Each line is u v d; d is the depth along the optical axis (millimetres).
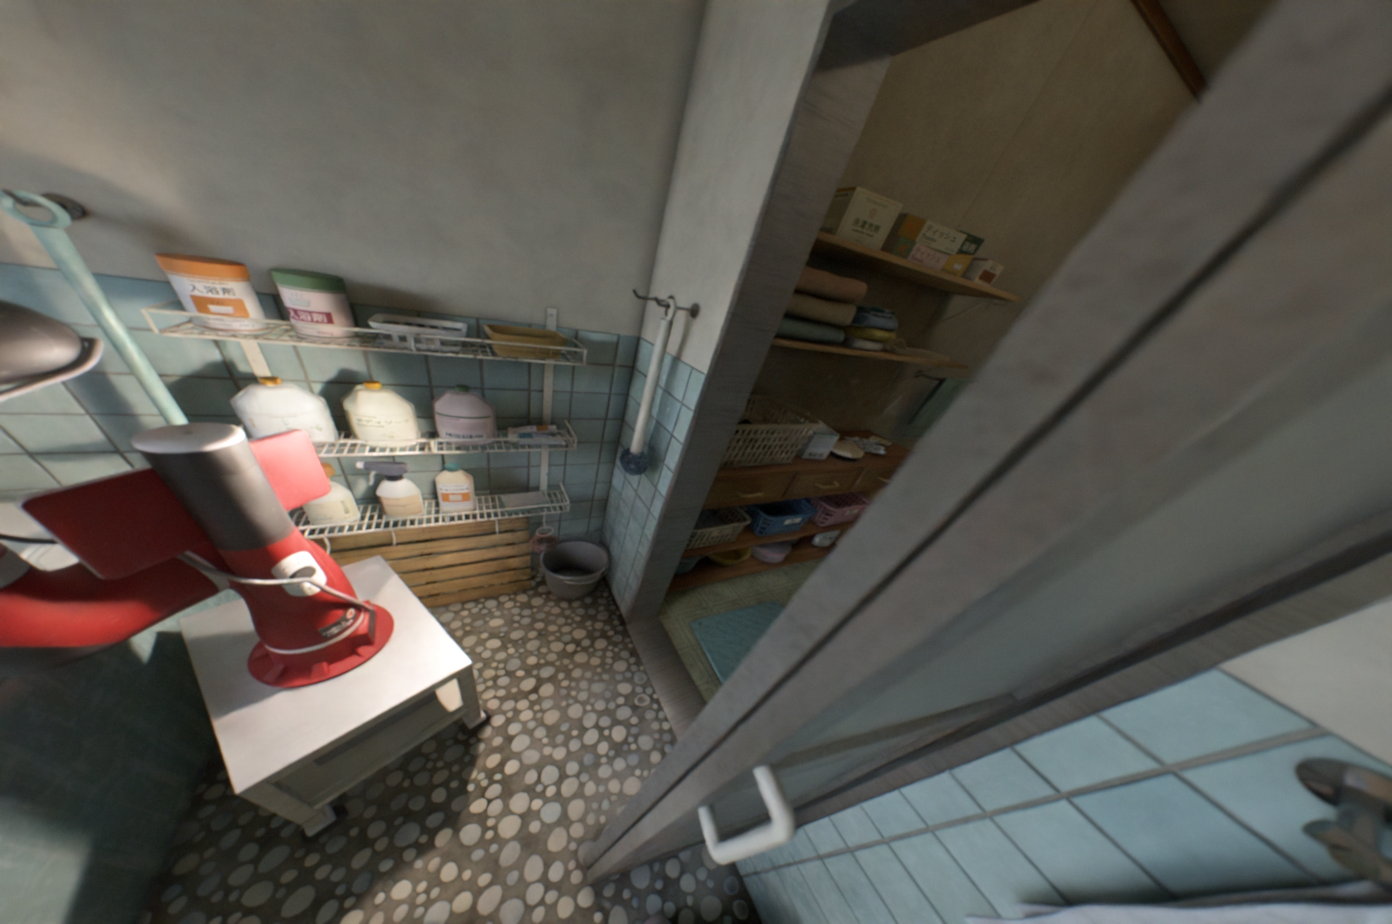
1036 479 102
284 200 648
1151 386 83
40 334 374
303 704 669
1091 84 1085
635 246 905
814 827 639
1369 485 174
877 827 528
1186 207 77
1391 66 60
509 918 748
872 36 495
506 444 1024
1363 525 227
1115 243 85
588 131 737
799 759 296
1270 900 225
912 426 1840
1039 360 99
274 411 757
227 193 620
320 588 628
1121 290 86
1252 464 120
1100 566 156
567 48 655
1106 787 325
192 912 689
